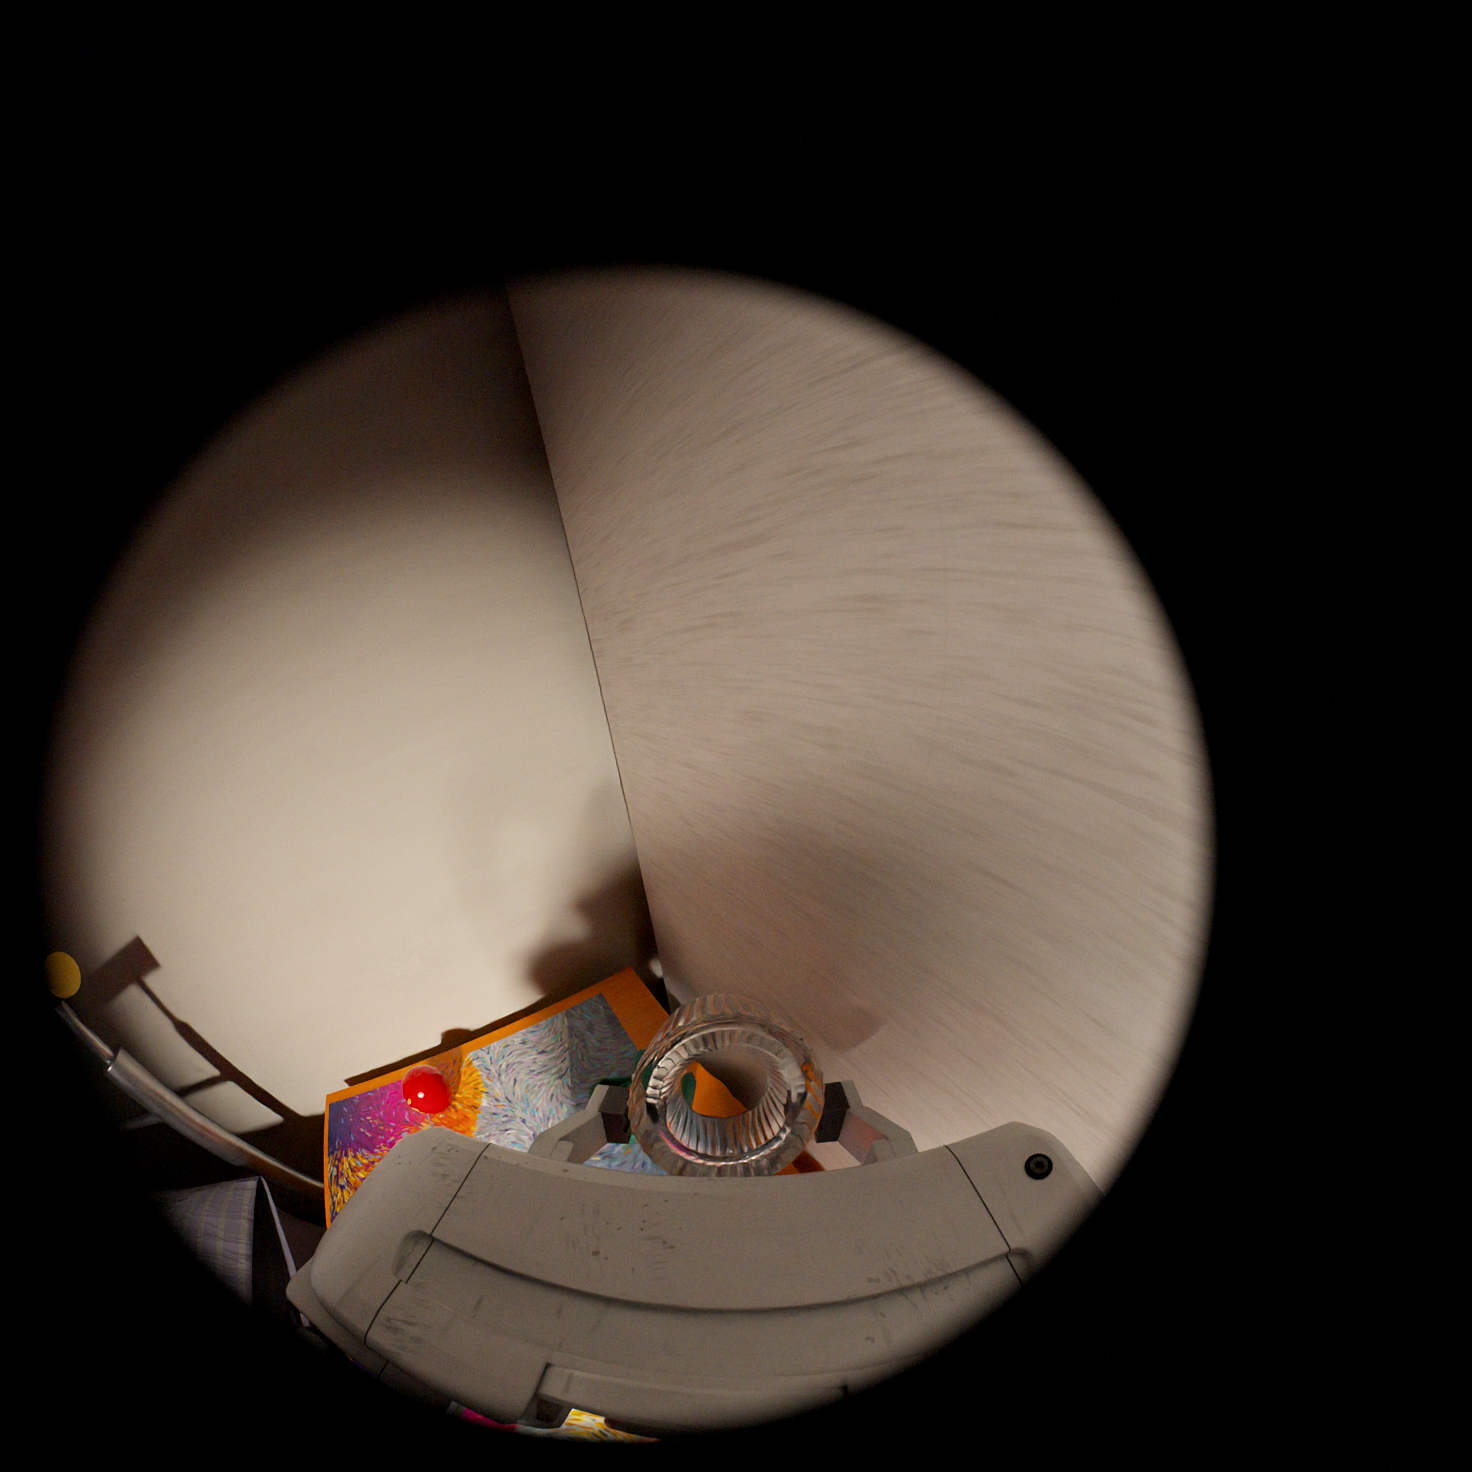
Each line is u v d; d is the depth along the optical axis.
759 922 0.215
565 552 0.250
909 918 0.114
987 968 0.084
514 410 0.161
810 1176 0.063
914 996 0.119
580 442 0.142
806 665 0.115
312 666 0.199
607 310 0.052
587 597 0.236
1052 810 0.054
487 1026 0.414
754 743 0.160
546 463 0.201
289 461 0.101
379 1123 0.269
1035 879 0.063
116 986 0.140
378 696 0.236
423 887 0.315
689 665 0.176
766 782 0.164
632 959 0.478
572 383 0.108
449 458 0.167
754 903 0.213
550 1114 0.278
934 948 0.105
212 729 0.168
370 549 0.180
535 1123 0.272
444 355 0.100
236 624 0.148
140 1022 0.164
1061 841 0.053
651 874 0.356
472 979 0.378
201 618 0.126
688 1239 0.052
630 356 0.072
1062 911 0.056
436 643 0.240
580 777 0.345
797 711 0.130
